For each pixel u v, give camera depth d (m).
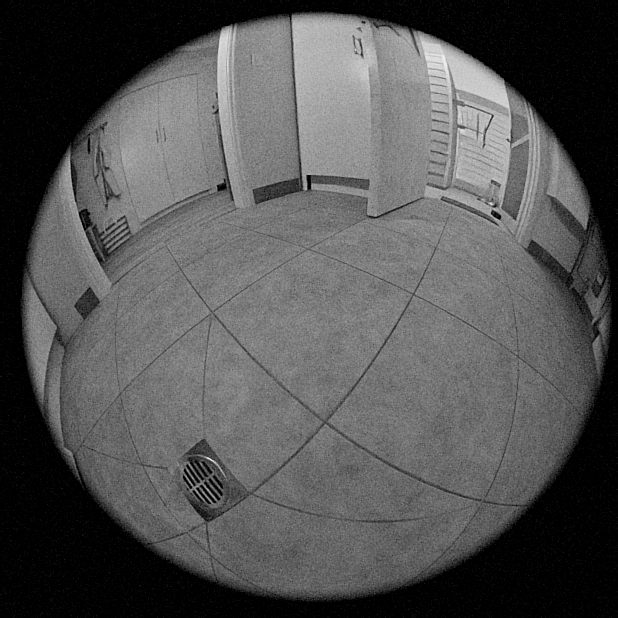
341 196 0.952
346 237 0.536
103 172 0.497
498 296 0.334
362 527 0.092
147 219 1.423
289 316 0.324
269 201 0.958
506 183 0.847
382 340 0.280
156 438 0.156
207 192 1.912
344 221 0.637
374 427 0.189
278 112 0.643
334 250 0.480
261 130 0.670
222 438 0.179
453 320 0.295
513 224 0.753
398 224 0.626
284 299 0.355
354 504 0.119
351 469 0.154
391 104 0.332
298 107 0.671
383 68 0.183
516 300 0.319
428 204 0.947
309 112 0.661
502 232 0.765
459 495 0.088
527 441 0.087
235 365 0.259
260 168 0.833
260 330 0.305
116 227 0.989
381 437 0.179
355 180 0.913
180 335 0.300
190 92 0.641
